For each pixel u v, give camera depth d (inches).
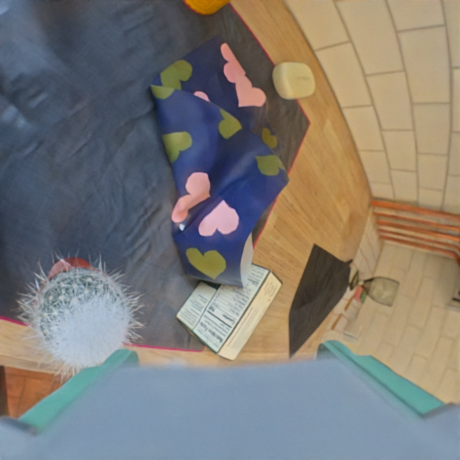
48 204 6.53
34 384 33.77
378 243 36.51
